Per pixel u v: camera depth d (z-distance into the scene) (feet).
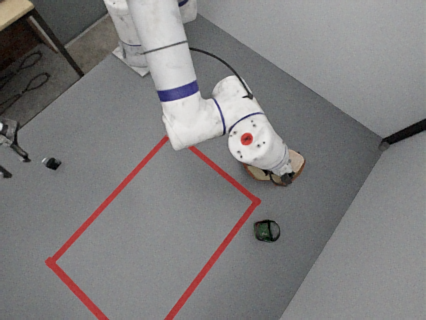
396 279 1.675
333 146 3.230
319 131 3.291
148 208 2.908
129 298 2.613
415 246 1.728
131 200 2.930
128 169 3.046
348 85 3.016
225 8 3.402
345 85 3.045
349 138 3.273
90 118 3.241
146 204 2.921
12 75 5.652
